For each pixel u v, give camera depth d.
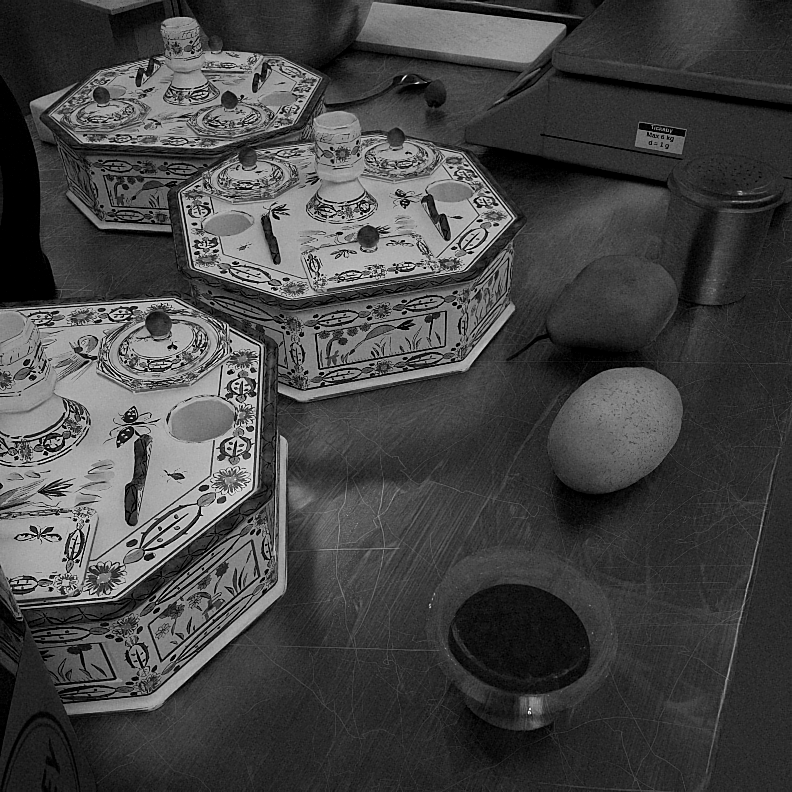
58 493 0.369
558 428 0.443
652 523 0.446
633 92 0.692
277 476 0.455
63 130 0.673
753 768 1.248
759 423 0.504
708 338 0.570
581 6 1.085
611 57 0.681
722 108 0.667
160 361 0.428
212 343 0.449
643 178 0.756
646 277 0.524
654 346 0.564
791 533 1.591
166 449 0.389
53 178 0.778
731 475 0.471
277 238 0.537
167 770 0.348
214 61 0.773
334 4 0.888
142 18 2.022
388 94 0.924
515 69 0.969
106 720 0.365
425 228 0.544
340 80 0.960
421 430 0.505
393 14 1.111
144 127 0.677
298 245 0.530
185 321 0.456
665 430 0.441
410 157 0.606
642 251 0.659
